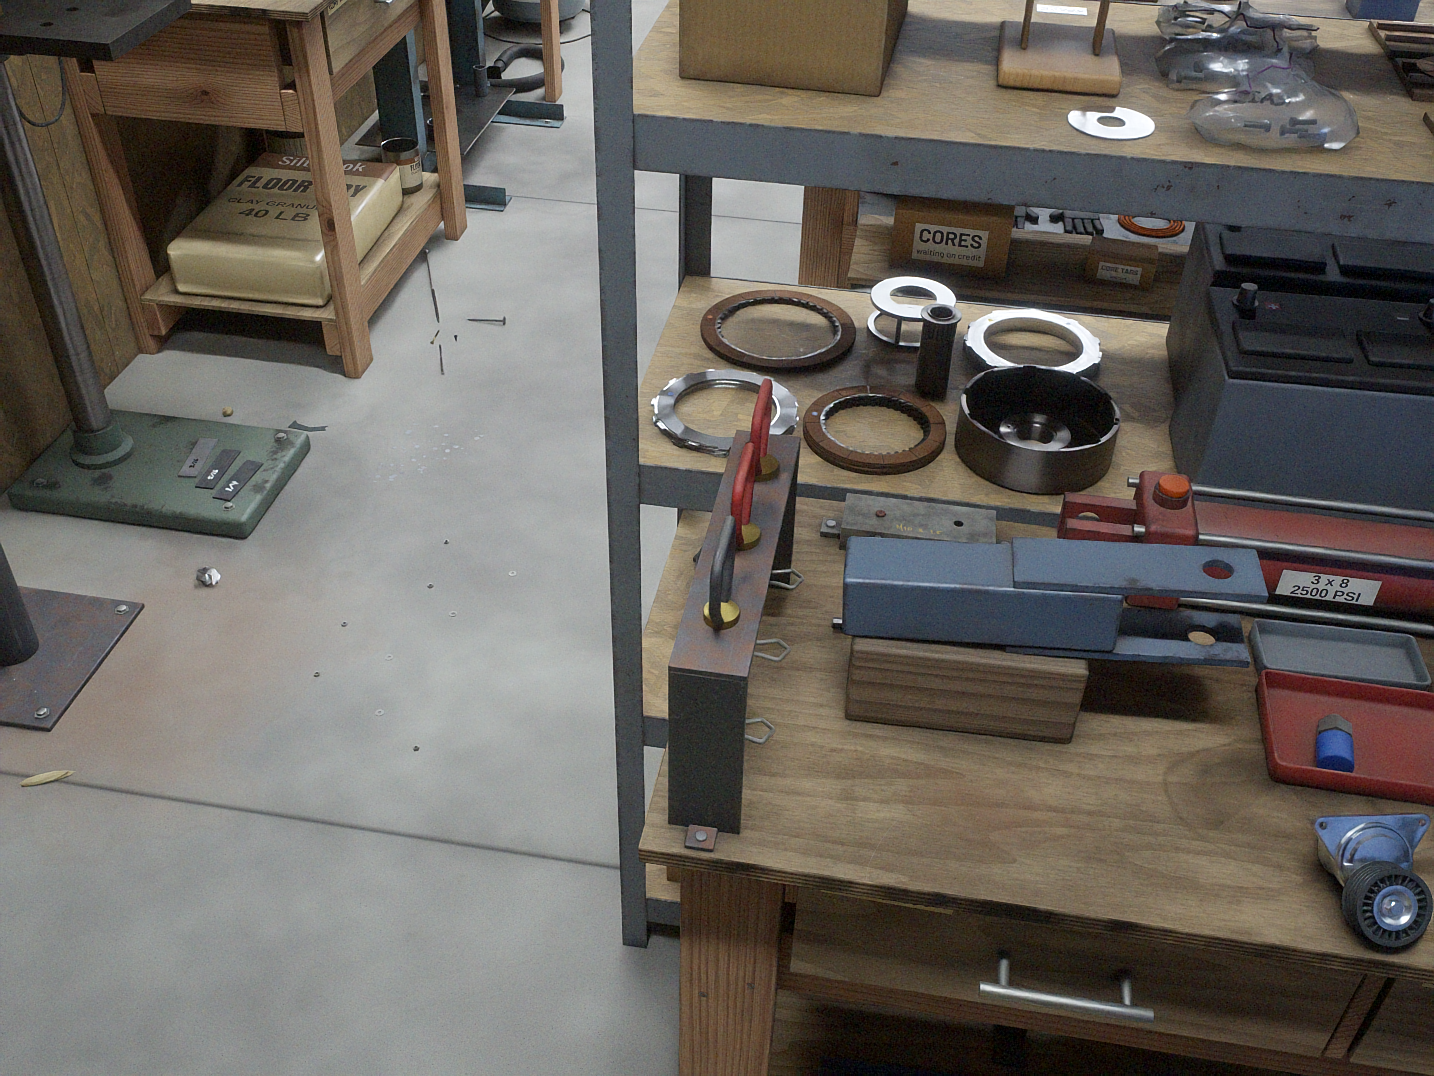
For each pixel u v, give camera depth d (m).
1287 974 1.118
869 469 1.525
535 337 3.507
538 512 2.939
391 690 2.515
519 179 4.248
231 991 2.024
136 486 2.898
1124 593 1.122
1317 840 1.140
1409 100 1.357
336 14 2.950
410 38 3.863
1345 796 1.178
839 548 1.424
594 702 2.502
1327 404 1.375
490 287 3.707
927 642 1.187
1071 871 1.110
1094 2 1.576
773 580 1.369
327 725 2.443
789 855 1.116
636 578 1.637
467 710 2.479
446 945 2.094
